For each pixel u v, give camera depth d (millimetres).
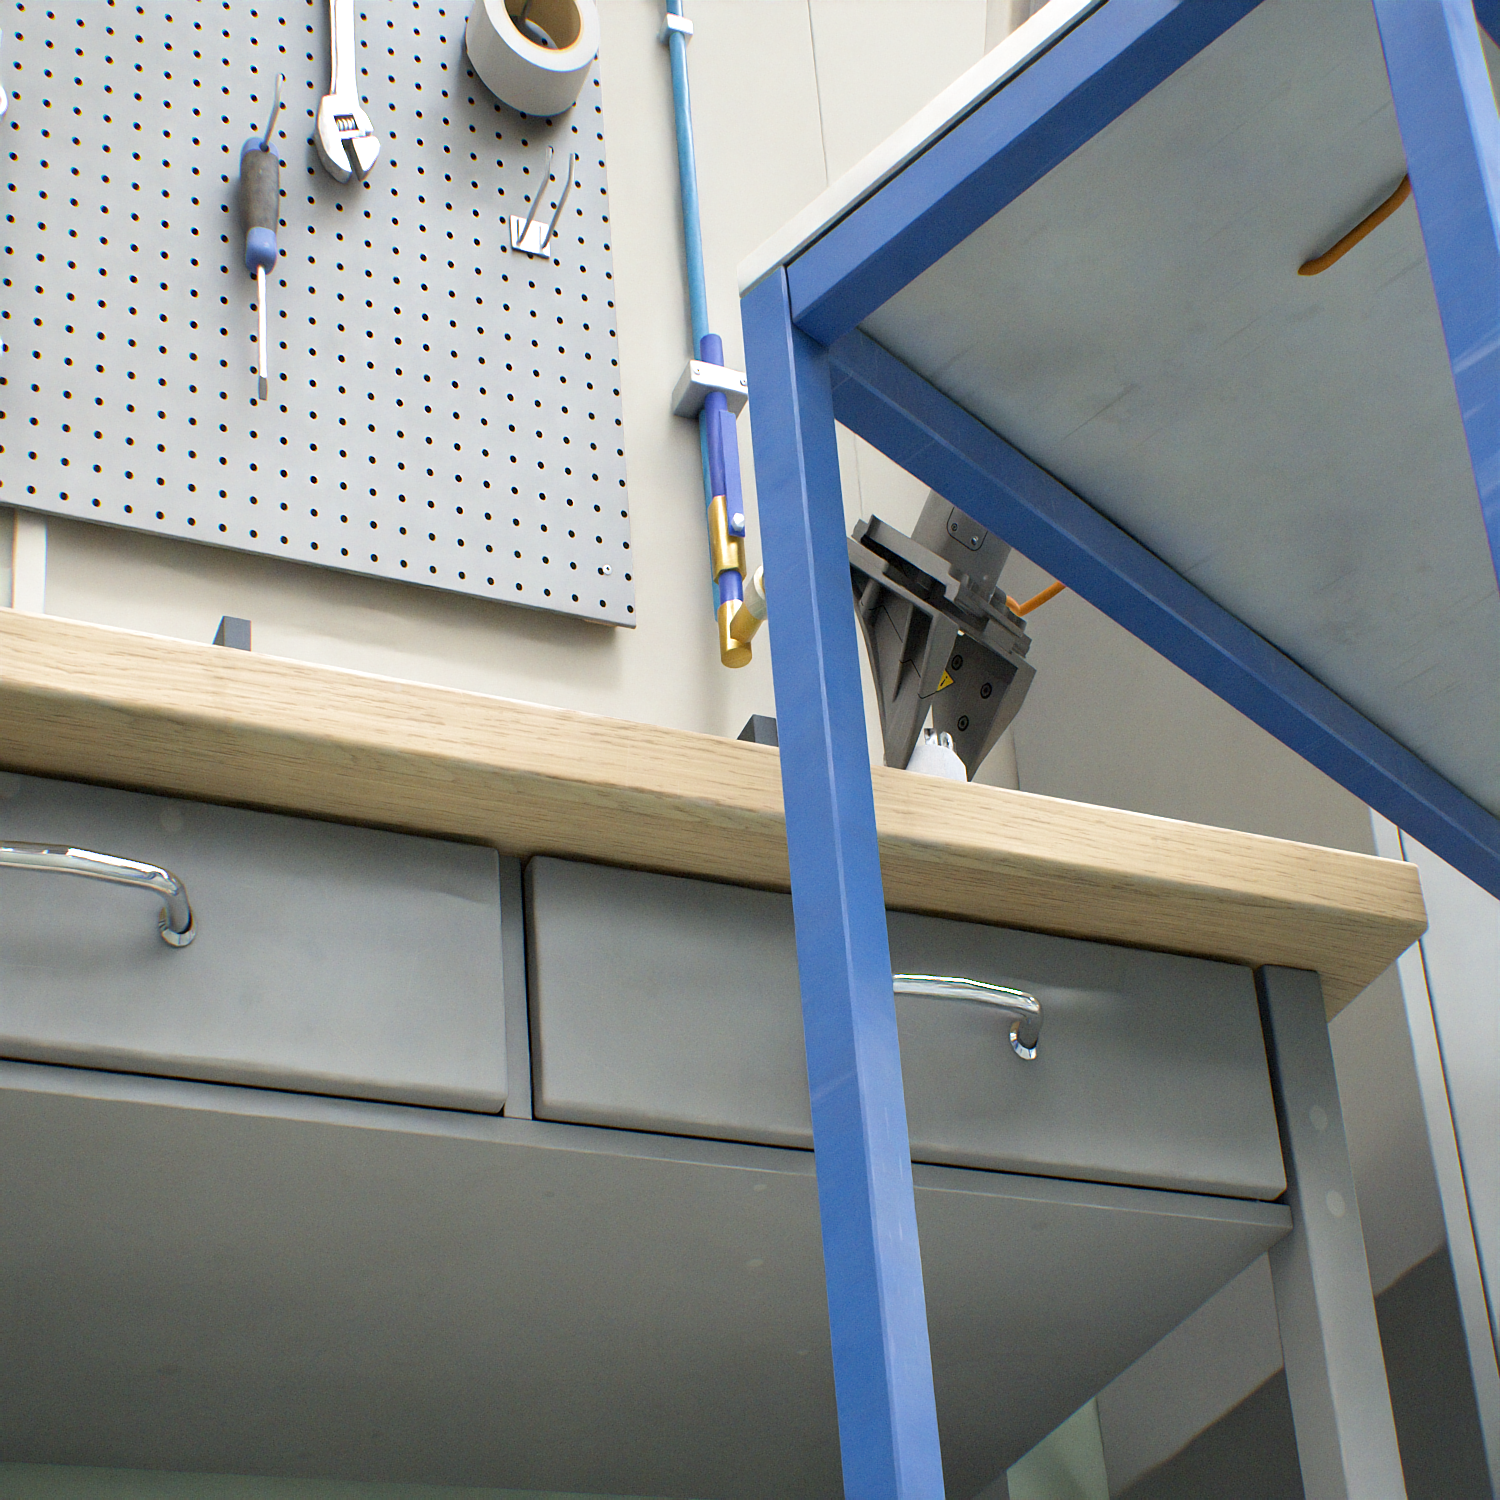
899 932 1561
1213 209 1219
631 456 2360
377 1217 1464
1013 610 1659
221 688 1360
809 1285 1606
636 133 2516
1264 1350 1960
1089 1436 2172
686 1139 1461
